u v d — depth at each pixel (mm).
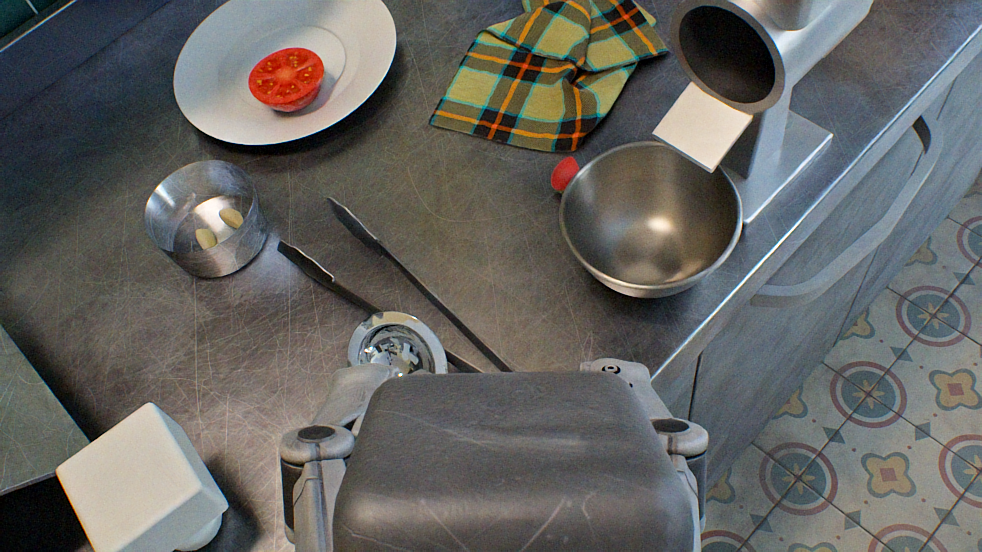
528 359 621
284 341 658
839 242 910
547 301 643
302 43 818
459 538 53
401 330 611
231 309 681
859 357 1523
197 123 762
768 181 656
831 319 1186
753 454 1462
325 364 643
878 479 1412
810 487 1421
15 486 519
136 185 763
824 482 1422
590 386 71
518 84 758
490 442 60
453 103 757
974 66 892
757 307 803
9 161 801
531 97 747
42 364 679
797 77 525
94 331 689
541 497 53
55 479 626
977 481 1388
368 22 807
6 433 547
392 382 73
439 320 648
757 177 659
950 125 989
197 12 872
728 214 609
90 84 840
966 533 1351
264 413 629
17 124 826
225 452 618
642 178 652
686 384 773
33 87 835
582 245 637
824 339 1250
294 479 135
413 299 661
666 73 741
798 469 1438
